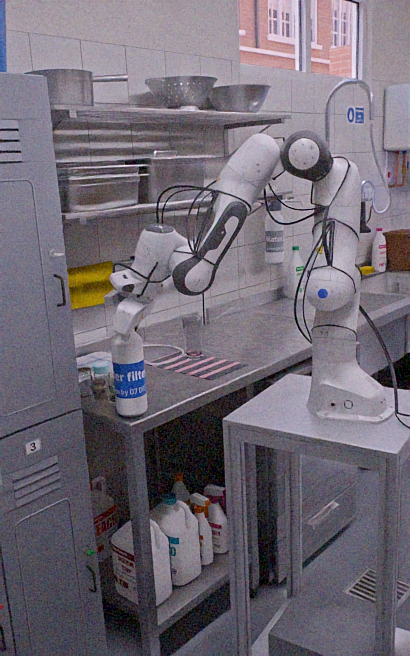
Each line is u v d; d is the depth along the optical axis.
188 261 1.503
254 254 2.968
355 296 1.580
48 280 1.604
